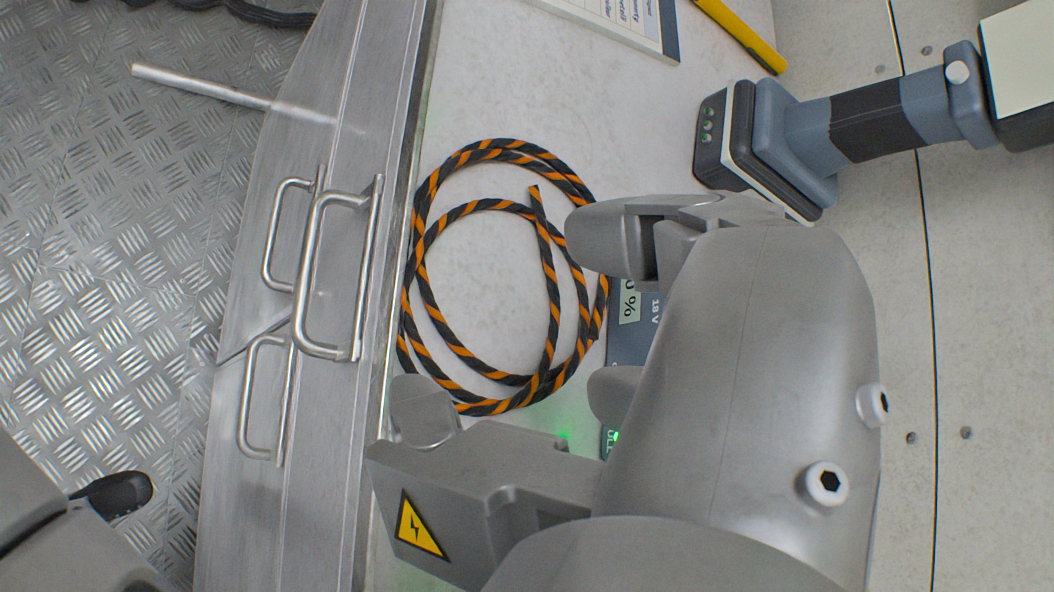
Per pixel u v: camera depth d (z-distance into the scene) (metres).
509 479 0.110
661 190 0.451
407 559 0.131
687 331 0.096
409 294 0.335
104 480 0.951
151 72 1.069
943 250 0.415
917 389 0.417
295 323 0.350
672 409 0.087
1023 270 0.361
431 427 0.133
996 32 0.323
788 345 0.086
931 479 0.394
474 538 0.111
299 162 0.649
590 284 0.402
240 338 0.808
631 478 0.082
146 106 1.086
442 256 0.349
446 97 0.365
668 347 0.096
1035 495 0.329
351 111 0.481
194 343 1.089
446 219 0.344
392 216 0.332
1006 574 0.333
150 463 1.015
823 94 0.529
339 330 0.388
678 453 0.081
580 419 0.383
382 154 0.379
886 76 0.473
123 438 0.996
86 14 1.032
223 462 0.782
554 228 0.385
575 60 0.425
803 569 0.059
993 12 0.392
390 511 0.127
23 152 0.952
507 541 0.112
